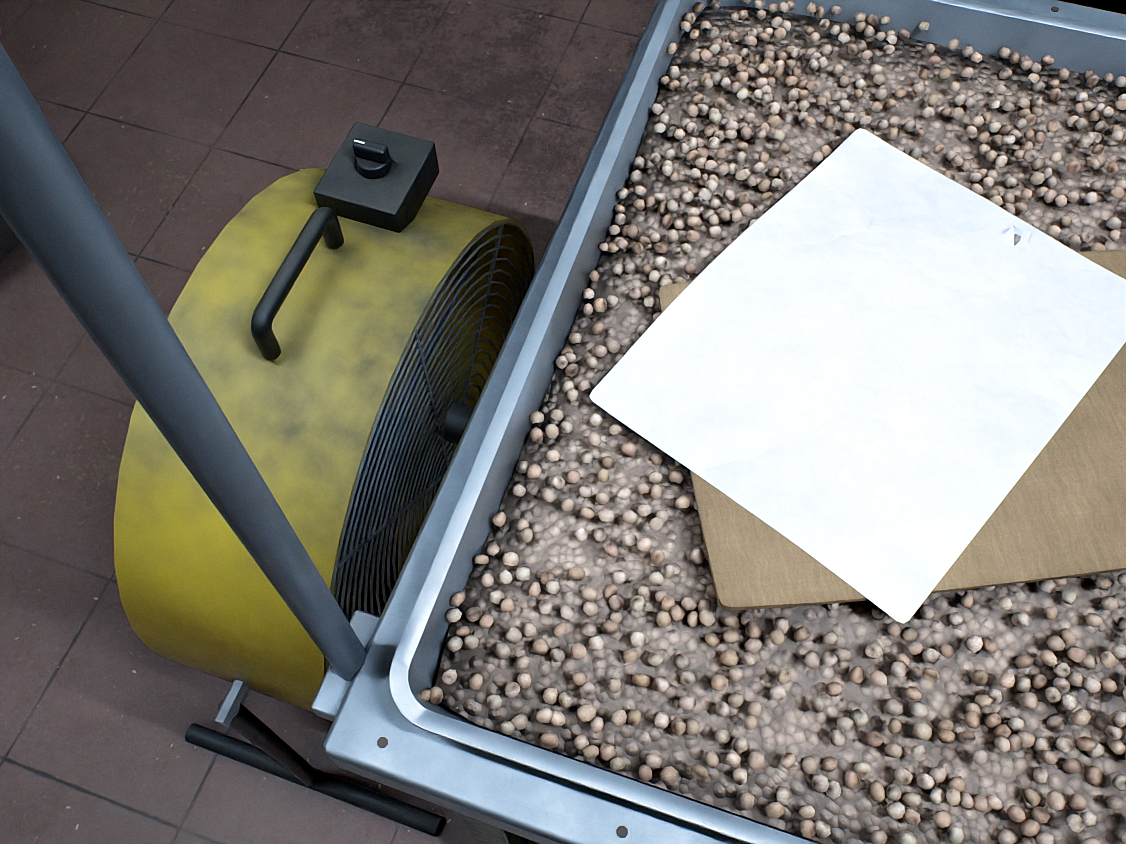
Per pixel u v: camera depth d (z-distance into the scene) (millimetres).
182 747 1322
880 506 560
